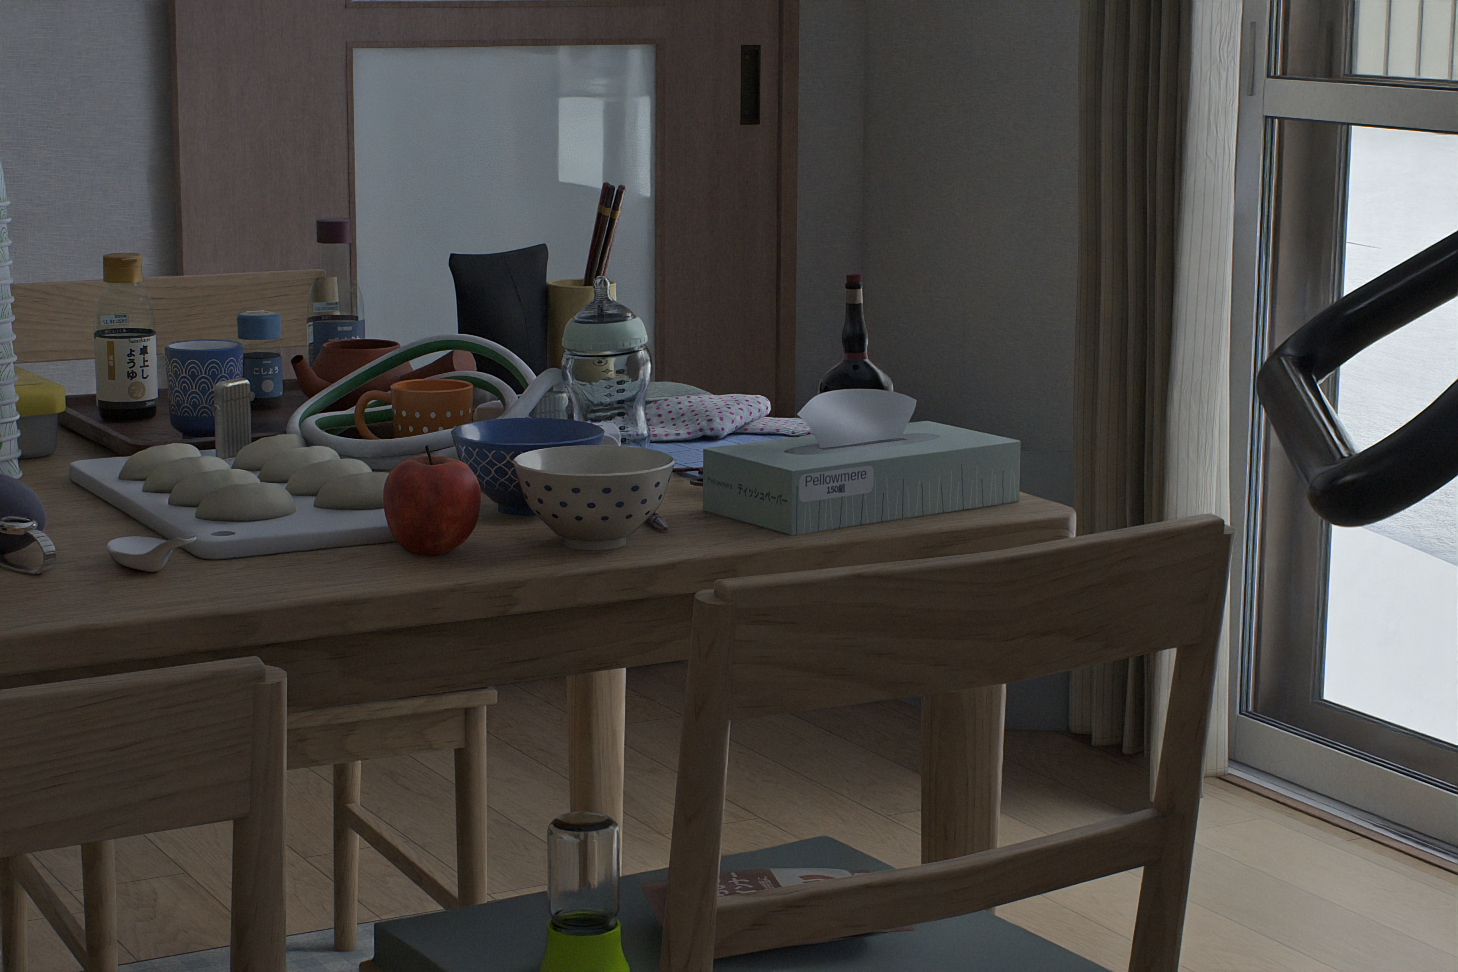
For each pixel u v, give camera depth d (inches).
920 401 179.29
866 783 154.24
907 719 167.01
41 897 113.71
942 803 88.75
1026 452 162.61
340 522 81.75
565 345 92.90
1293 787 153.28
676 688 173.62
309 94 161.61
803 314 182.56
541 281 106.92
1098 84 153.69
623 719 112.33
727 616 63.05
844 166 182.13
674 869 65.07
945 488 86.28
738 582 63.30
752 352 179.15
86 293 118.39
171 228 160.77
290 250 162.70
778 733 163.88
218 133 159.36
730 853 142.25
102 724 54.60
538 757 158.76
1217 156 143.16
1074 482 158.56
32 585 75.98
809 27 179.05
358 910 133.54
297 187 162.24
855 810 149.43
